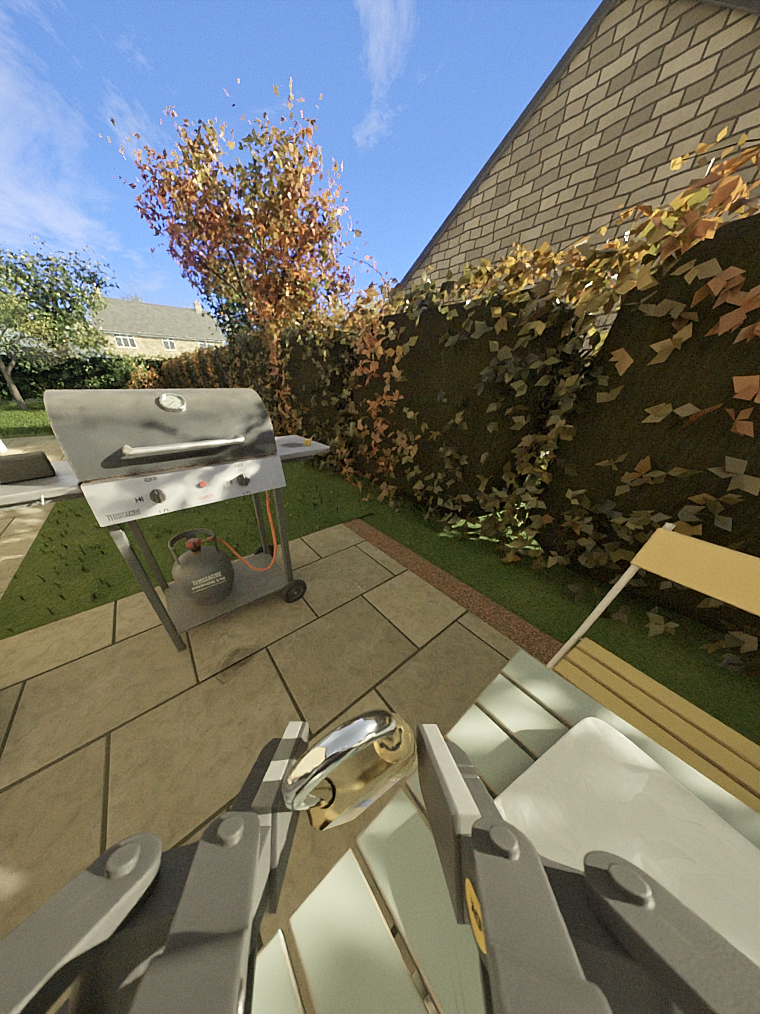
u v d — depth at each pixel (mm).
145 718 984
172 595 1375
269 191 6700
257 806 61
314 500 2760
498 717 366
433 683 1110
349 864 254
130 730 950
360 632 1328
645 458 1118
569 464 1319
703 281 955
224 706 1023
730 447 1007
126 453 745
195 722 975
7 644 1247
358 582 1656
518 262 1314
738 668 1109
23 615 1398
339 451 3022
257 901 52
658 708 615
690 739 562
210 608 1301
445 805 63
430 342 1816
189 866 52
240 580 1483
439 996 200
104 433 755
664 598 1304
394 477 2485
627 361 1091
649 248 1098
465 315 1635
